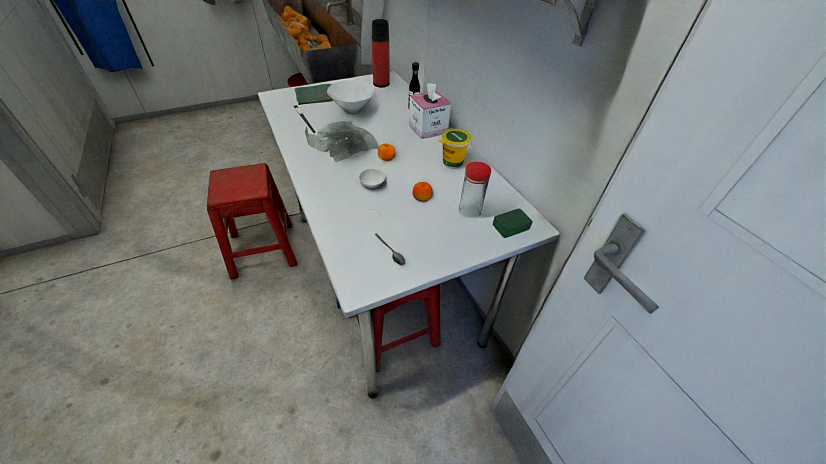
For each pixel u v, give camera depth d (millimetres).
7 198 1700
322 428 1361
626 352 711
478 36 1157
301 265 1885
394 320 1683
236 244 1970
